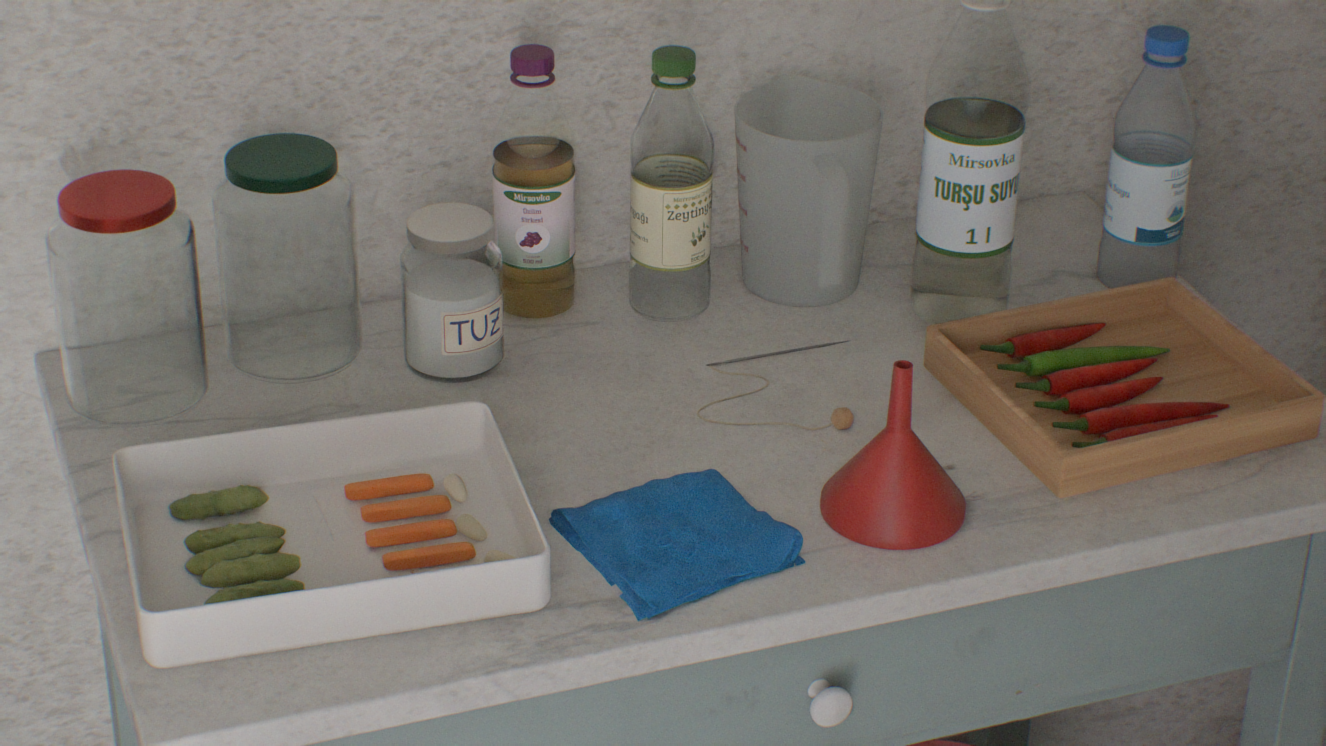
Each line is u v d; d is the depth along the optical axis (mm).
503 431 1748
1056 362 1804
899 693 1659
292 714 1463
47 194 1781
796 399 1793
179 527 1630
